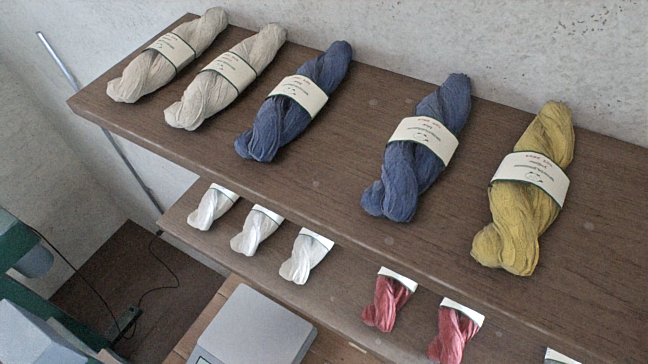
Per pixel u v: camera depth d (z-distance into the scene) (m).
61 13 1.124
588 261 0.425
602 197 0.472
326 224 0.479
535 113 0.568
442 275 0.429
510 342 0.736
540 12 0.471
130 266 2.540
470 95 0.598
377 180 0.513
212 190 0.955
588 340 0.377
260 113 0.541
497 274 0.424
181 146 0.578
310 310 0.803
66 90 1.567
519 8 0.480
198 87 0.585
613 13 0.432
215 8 0.727
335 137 0.566
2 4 1.304
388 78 0.636
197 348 1.294
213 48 0.726
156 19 0.898
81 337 1.985
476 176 0.505
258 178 0.531
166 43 0.656
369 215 0.482
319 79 0.595
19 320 1.099
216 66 0.604
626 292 0.402
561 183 0.446
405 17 0.570
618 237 0.439
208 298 2.368
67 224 2.370
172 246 2.607
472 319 0.724
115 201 2.598
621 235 0.440
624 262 0.421
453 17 0.532
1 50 1.651
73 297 2.436
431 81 0.624
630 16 0.425
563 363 0.665
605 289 0.405
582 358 0.382
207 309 1.434
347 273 0.846
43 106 1.912
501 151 0.527
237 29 0.759
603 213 0.459
